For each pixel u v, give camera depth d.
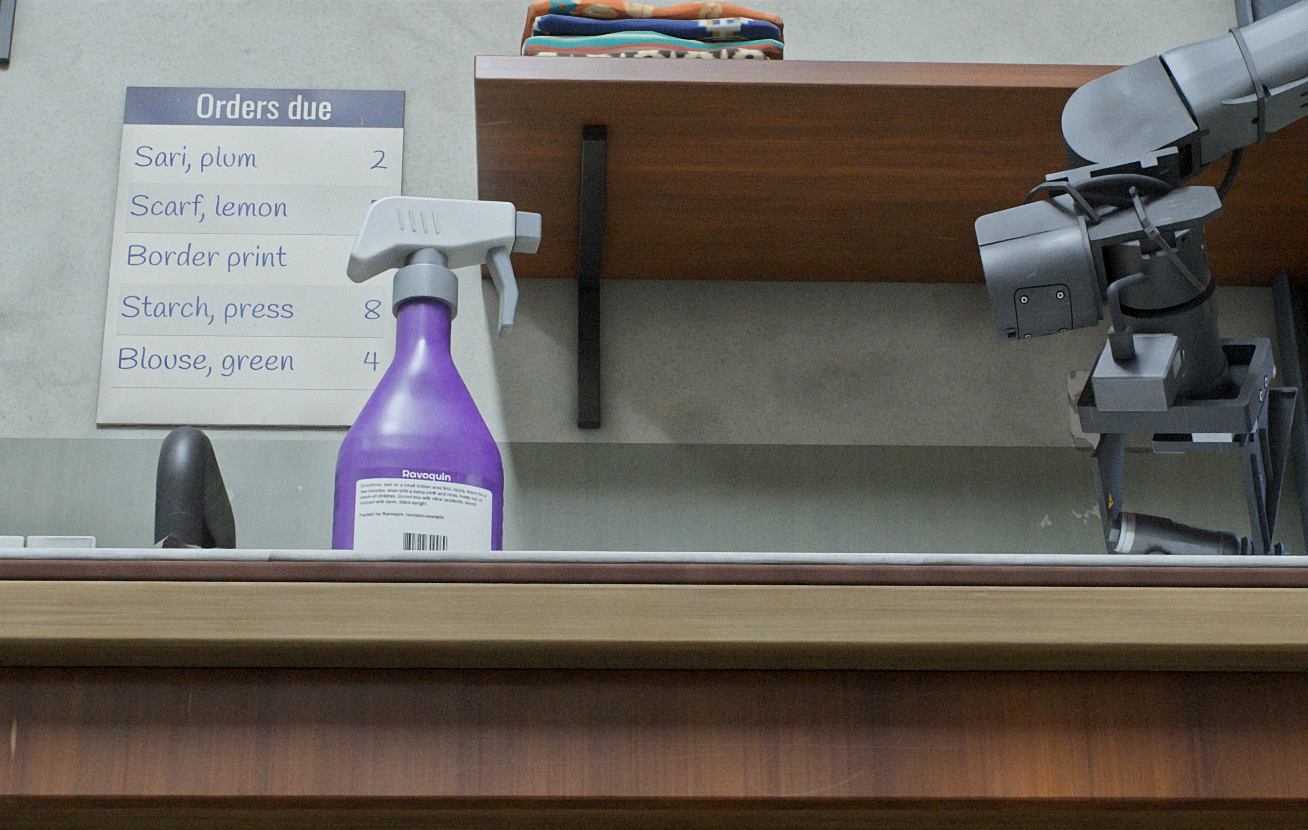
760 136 1.778
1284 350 1.937
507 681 1.175
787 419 1.907
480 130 1.767
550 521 1.863
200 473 1.358
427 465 1.263
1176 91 1.521
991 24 2.068
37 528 1.842
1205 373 1.513
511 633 1.157
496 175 1.817
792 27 2.058
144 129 1.984
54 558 1.174
